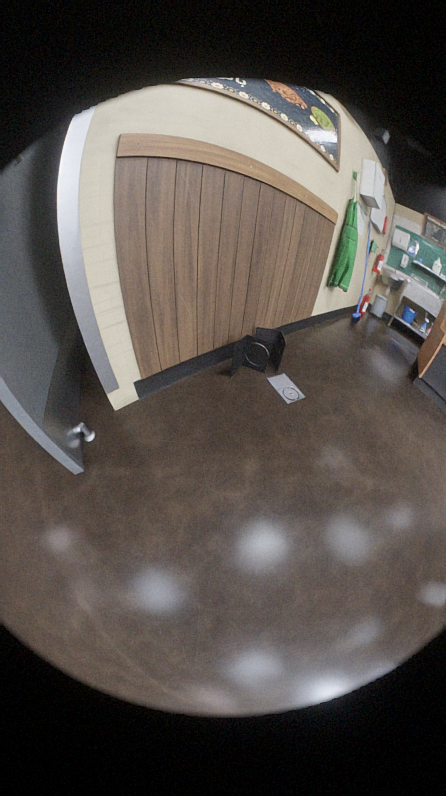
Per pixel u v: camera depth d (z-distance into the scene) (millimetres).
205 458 647
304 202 604
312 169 454
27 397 314
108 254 383
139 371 728
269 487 587
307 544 449
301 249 854
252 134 231
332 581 349
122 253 403
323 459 667
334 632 202
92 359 552
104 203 264
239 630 256
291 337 1336
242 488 581
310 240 843
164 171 272
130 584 325
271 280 883
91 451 605
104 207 273
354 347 1387
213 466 629
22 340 314
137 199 307
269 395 889
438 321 956
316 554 423
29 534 313
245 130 208
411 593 200
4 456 471
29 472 475
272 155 344
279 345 997
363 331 1735
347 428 779
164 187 318
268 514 523
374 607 229
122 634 187
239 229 576
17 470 458
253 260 726
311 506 539
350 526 477
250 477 610
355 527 471
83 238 300
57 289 610
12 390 251
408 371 1280
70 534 380
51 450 403
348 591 310
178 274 572
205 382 916
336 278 1170
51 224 397
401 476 594
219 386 904
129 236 380
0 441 510
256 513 524
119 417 730
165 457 634
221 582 370
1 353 216
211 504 537
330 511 523
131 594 303
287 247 786
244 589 356
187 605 309
